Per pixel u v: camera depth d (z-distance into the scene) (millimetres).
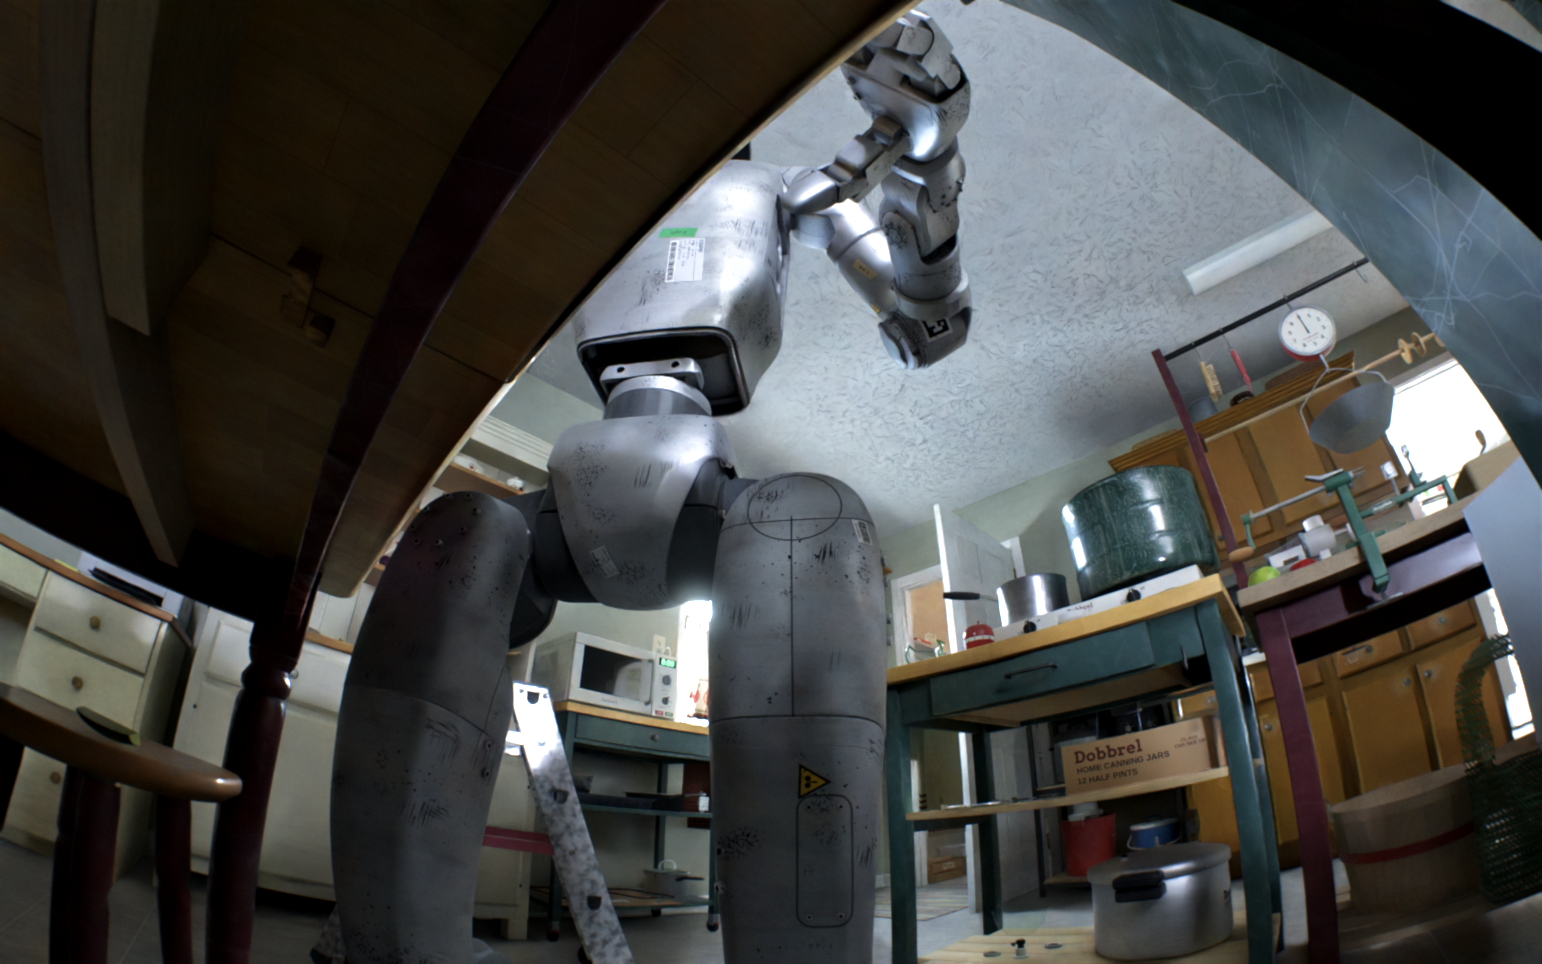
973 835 2291
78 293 163
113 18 79
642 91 195
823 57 186
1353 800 840
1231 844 1702
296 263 226
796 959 207
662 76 190
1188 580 1106
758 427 3334
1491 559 452
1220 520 1211
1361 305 2284
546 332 305
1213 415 2699
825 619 287
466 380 333
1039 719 1572
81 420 342
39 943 296
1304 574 813
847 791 240
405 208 228
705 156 220
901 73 306
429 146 204
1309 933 590
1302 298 2314
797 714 258
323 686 1407
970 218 2156
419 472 423
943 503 4071
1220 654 931
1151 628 1061
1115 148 1828
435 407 355
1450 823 535
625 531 369
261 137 182
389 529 512
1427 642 1434
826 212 584
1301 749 751
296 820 1184
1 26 77
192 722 1075
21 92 109
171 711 1258
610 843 2265
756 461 3626
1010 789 2656
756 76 191
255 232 224
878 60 312
